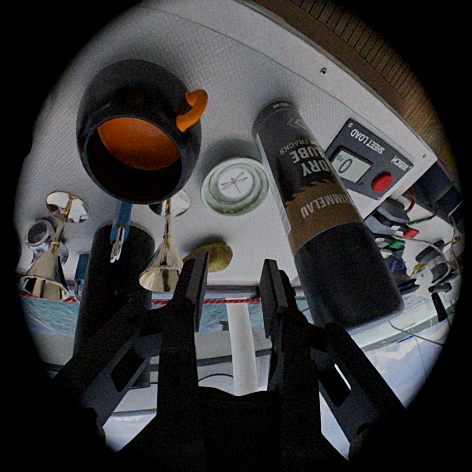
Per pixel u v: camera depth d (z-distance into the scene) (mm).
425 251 797
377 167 299
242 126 220
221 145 233
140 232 303
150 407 1100
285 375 61
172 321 77
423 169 394
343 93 207
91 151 163
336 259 112
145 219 303
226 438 50
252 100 200
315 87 198
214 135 222
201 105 144
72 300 396
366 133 247
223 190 275
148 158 215
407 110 1156
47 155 193
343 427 71
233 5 137
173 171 222
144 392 1049
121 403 999
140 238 299
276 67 179
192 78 174
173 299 86
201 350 1281
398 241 482
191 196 285
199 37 151
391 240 481
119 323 72
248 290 627
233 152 243
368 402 61
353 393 68
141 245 296
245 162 243
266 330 104
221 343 1373
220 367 1268
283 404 54
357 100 215
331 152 263
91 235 306
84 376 54
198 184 271
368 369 70
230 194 283
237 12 142
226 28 150
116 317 74
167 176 221
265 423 54
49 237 248
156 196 195
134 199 190
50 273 189
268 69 179
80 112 134
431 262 790
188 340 72
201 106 144
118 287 244
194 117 144
